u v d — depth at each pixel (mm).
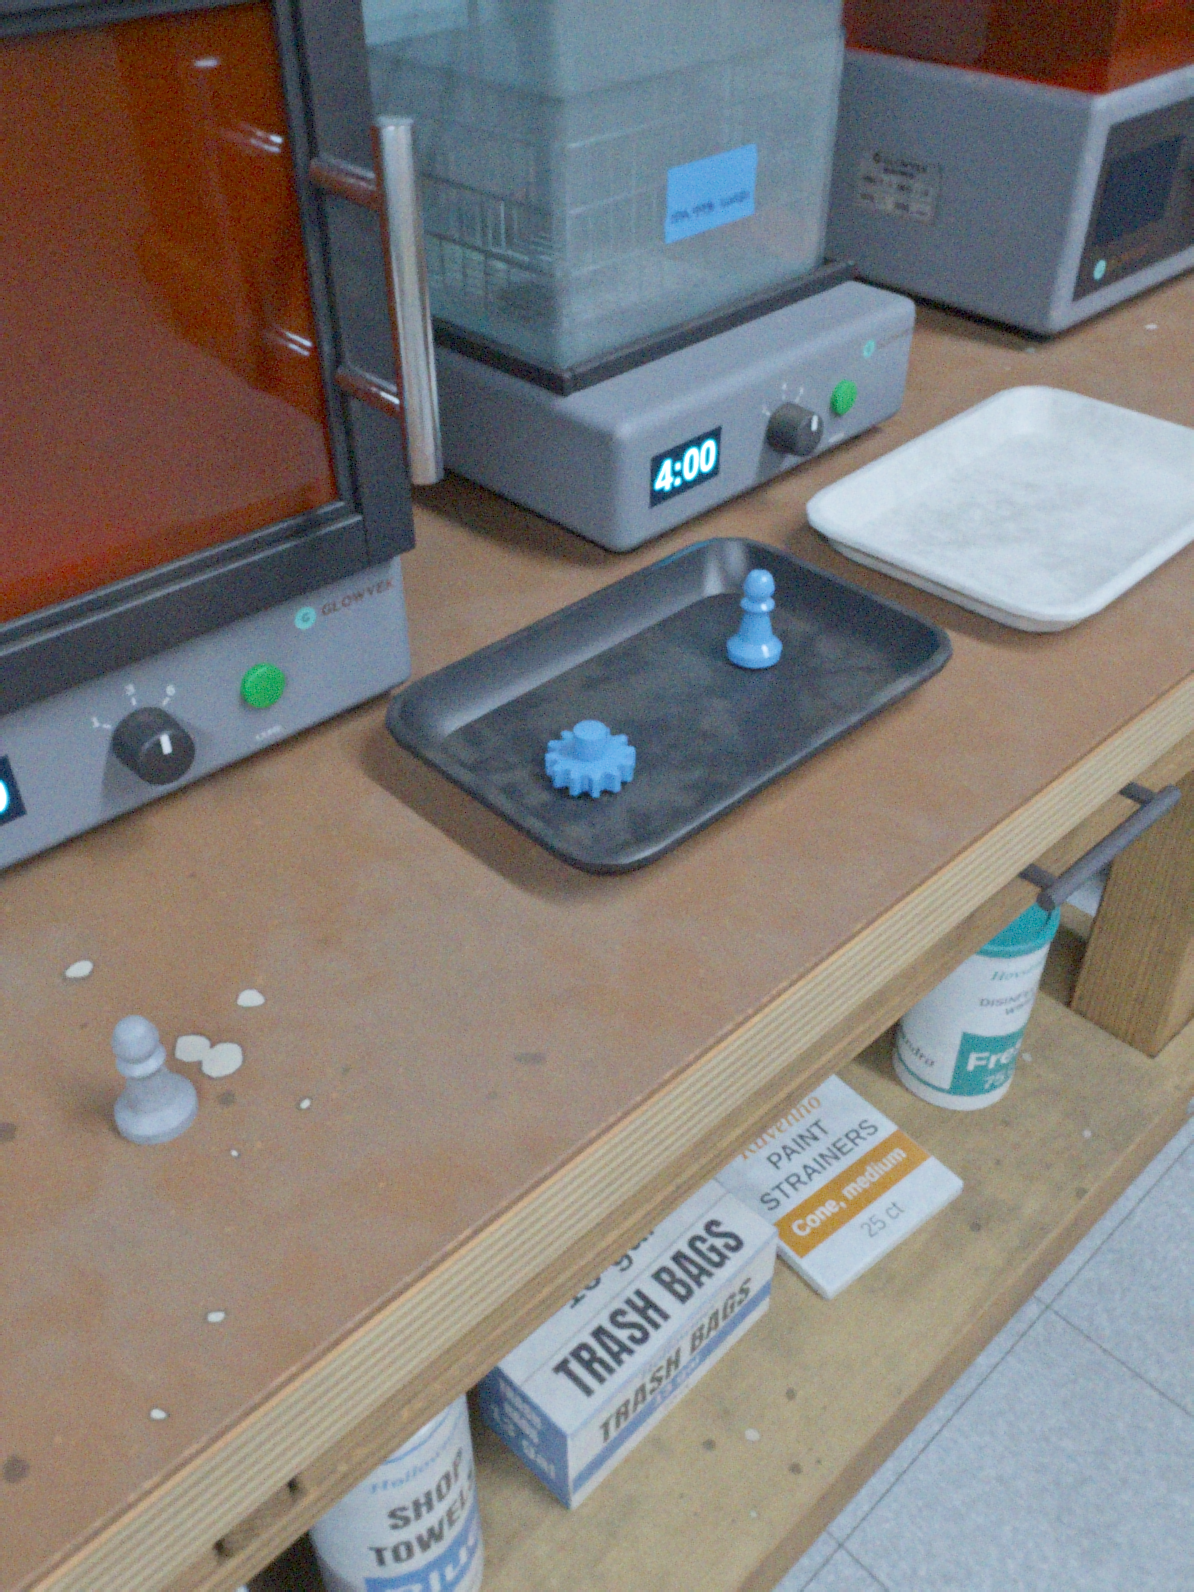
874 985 479
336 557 470
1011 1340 1280
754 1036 429
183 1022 417
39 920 451
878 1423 1021
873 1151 1181
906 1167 1169
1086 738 524
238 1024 416
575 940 443
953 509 659
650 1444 1007
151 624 434
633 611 579
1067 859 723
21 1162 379
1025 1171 1185
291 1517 469
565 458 606
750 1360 1055
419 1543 817
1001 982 1129
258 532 450
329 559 468
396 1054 407
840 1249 1109
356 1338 346
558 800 493
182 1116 385
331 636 499
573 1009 420
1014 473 687
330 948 441
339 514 467
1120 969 1260
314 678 503
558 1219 394
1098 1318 1296
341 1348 344
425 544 640
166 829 486
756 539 642
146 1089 378
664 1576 939
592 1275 549
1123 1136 1212
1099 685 550
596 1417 923
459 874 467
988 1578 1124
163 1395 328
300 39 381
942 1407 1231
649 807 490
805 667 557
